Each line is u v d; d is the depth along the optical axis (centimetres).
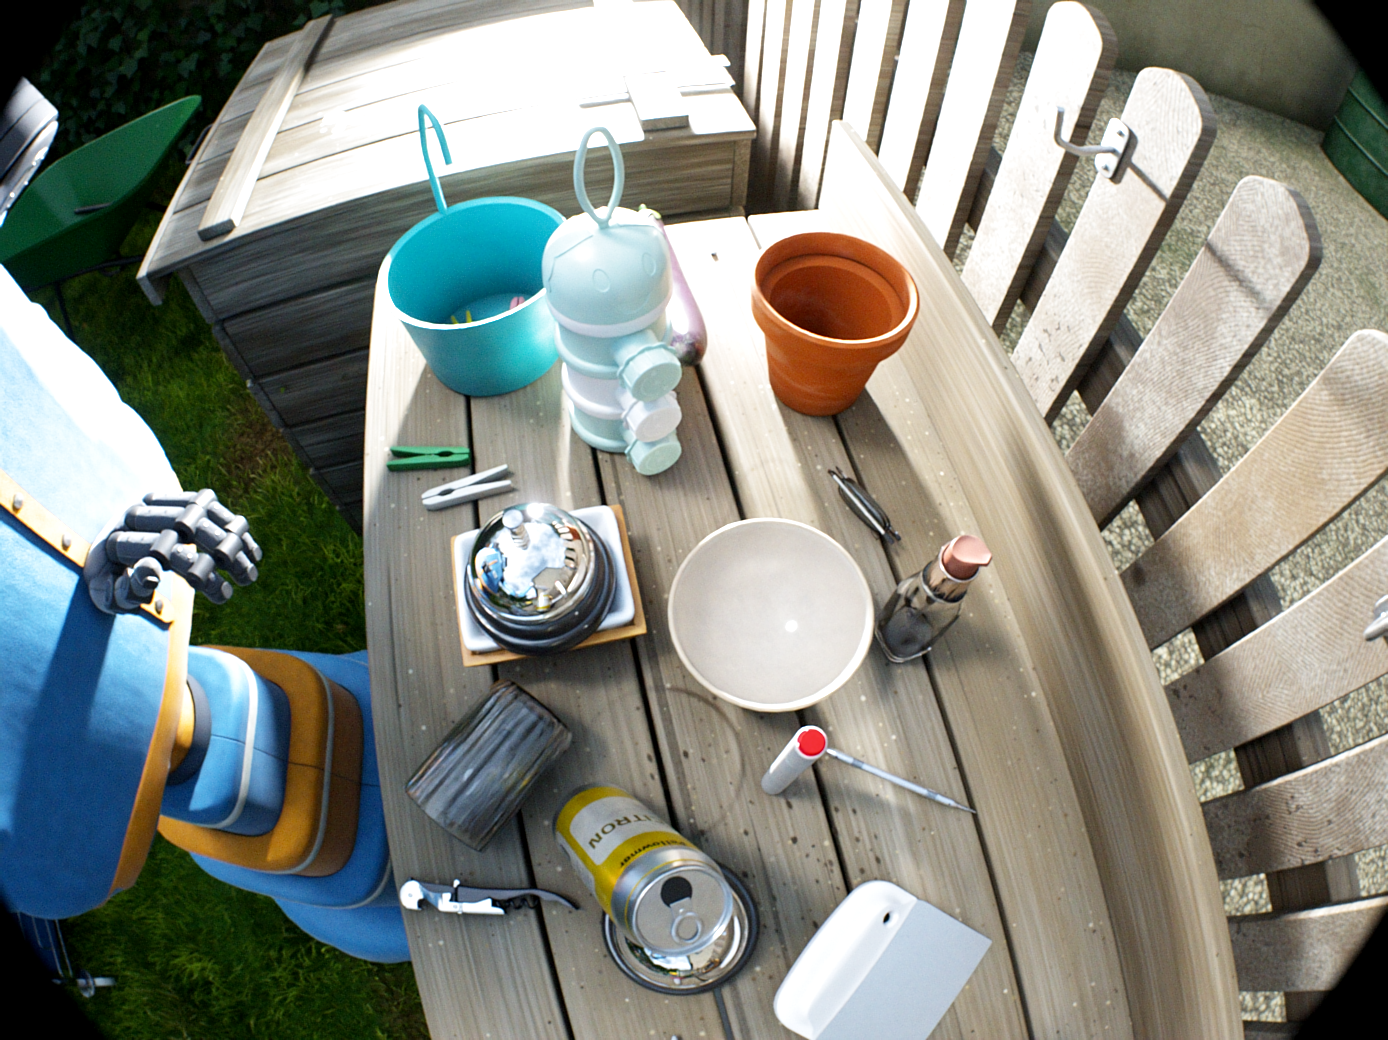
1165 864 33.4
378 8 110.6
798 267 55.8
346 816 71.5
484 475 55.2
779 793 45.1
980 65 52.9
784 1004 35.9
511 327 52.5
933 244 54.0
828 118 89.8
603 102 83.5
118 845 32.5
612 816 36.1
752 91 117.7
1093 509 54.9
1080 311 51.1
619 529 50.3
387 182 75.2
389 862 74.2
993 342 48.9
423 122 47.7
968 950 38.7
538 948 39.3
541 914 41.9
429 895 39.4
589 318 44.2
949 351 53.9
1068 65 41.8
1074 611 43.0
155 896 99.2
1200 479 44.2
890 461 57.9
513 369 57.4
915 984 37.5
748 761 46.1
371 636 49.5
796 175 110.5
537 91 85.5
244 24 181.5
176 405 159.9
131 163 157.1
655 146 79.7
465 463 56.5
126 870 32.8
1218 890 29.4
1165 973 31.7
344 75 93.0
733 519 55.0
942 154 64.8
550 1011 37.1
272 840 61.2
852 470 57.4
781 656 48.7
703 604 48.6
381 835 73.9
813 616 49.3
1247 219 30.9
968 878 41.8
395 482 56.0
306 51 97.4
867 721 47.5
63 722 29.1
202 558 33.3
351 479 124.4
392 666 48.5
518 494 55.6
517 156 76.9
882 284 55.0
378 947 89.0
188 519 33.6
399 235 82.9
